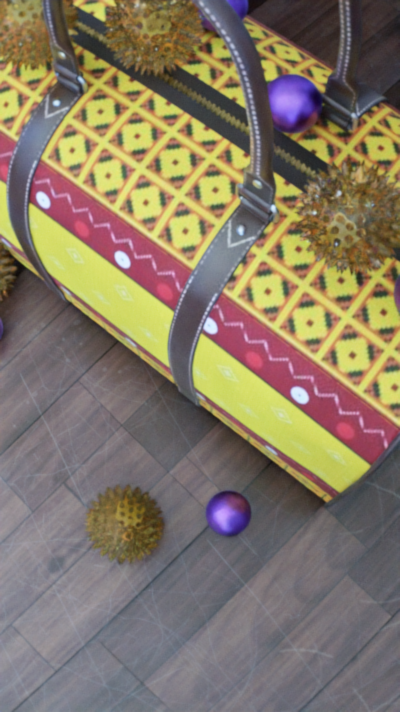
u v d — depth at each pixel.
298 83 0.535
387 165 0.563
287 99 0.534
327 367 0.546
